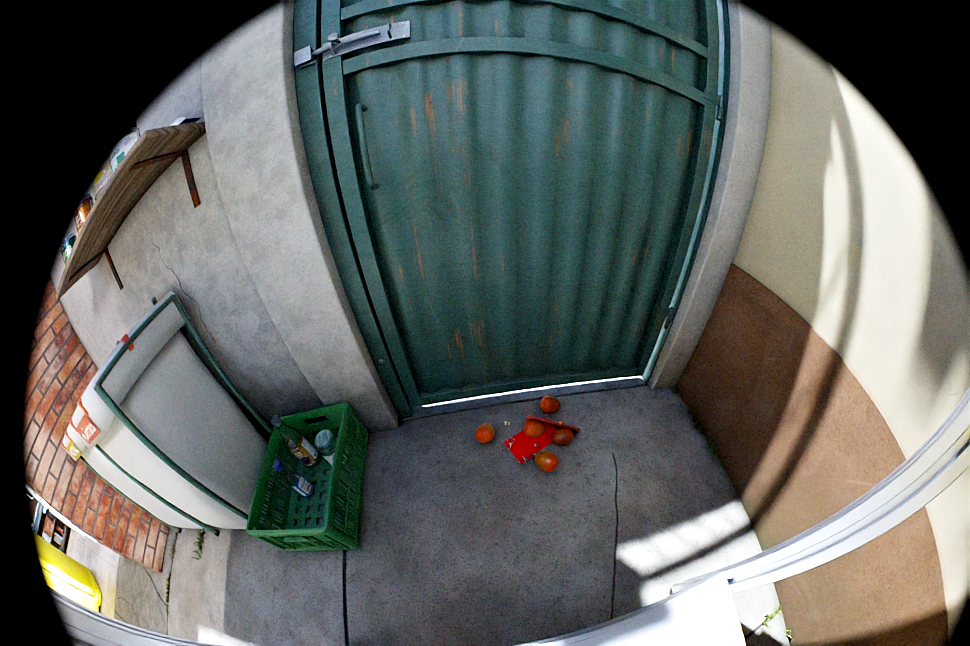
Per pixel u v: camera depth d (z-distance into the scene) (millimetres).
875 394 211
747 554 575
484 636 518
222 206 219
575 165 398
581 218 500
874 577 161
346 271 483
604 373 925
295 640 452
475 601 569
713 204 422
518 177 415
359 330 613
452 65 179
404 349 714
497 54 167
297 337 524
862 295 185
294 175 246
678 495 714
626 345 862
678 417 891
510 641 511
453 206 449
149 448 221
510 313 690
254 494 535
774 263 401
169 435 293
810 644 286
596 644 327
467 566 621
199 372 398
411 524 684
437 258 533
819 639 263
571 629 523
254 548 593
